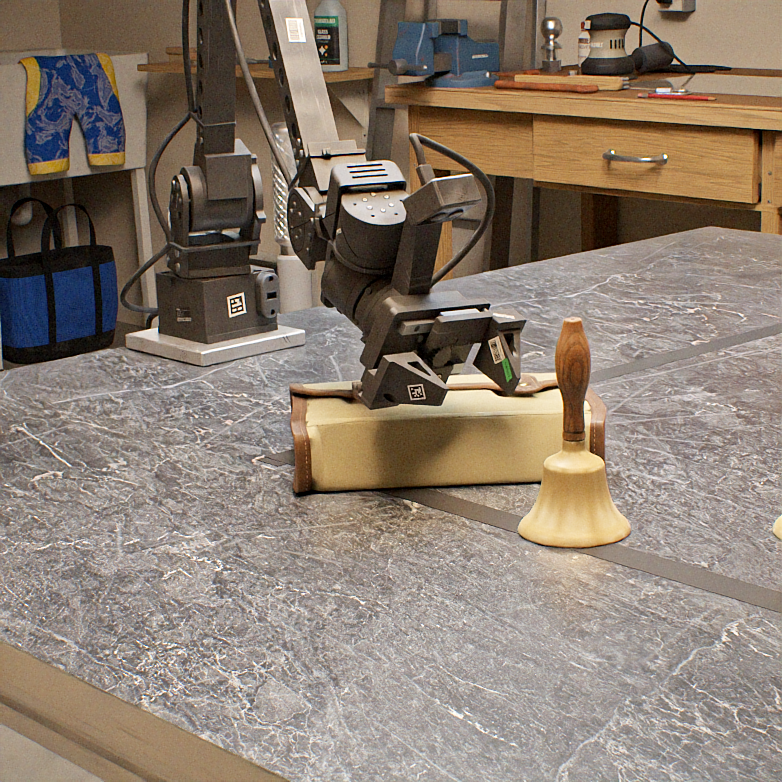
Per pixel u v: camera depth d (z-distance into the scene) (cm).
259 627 121.0
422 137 142.9
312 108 159.1
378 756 101.7
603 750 101.5
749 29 407.8
